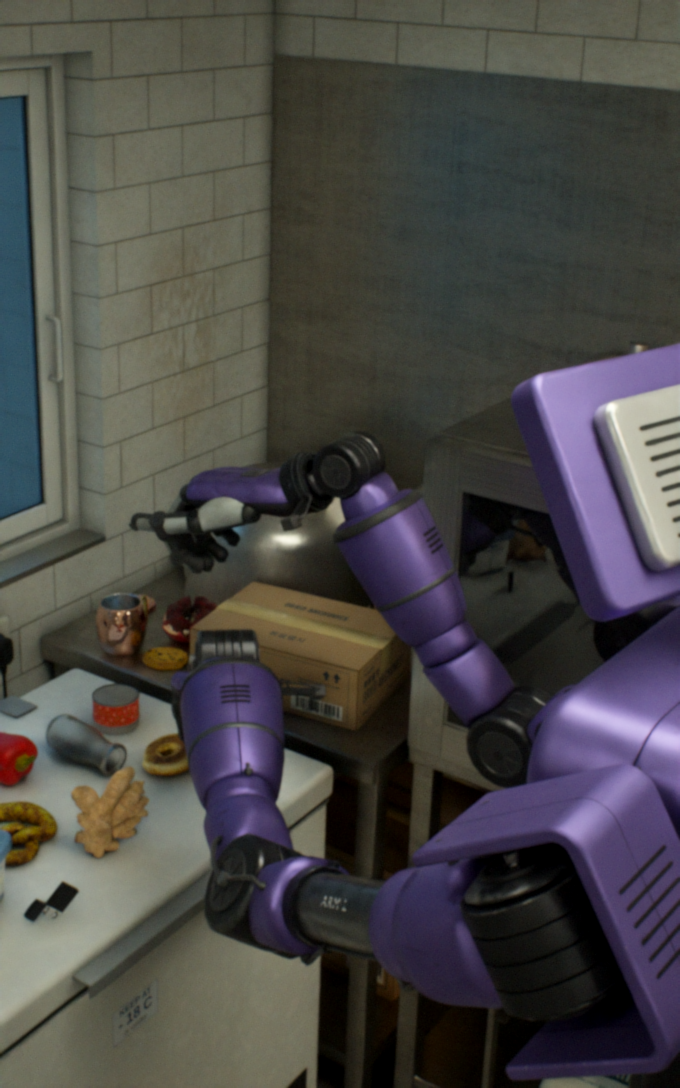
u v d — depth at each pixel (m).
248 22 2.975
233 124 3.012
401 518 2.061
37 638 2.880
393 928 1.344
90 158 2.707
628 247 2.753
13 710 2.604
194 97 2.891
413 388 3.116
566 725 1.353
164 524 2.200
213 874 1.704
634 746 1.316
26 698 2.658
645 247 2.735
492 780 2.107
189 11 2.819
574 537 1.388
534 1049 1.277
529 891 1.213
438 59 2.861
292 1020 2.580
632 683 1.400
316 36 2.999
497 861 1.289
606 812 1.190
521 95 2.783
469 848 1.220
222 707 1.901
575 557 1.392
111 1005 2.095
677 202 2.675
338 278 3.140
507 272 2.910
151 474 3.058
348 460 2.069
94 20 2.616
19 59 2.584
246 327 3.215
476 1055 2.848
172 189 2.901
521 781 2.077
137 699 2.555
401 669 2.739
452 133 2.888
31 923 2.066
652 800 1.234
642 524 1.396
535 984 1.213
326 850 2.916
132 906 2.109
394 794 3.082
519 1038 2.896
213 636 2.053
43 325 2.811
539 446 1.398
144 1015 2.173
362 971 2.690
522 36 2.751
